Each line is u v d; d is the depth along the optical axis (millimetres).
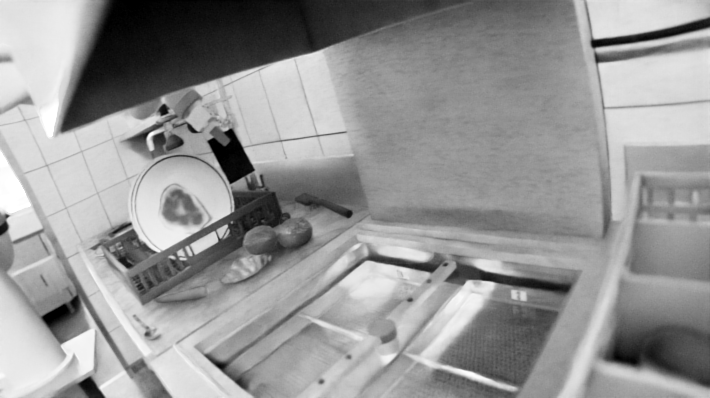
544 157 646
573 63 542
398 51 756
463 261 779
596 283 526
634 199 420
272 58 812
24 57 347
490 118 688
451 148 773
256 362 742
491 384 541
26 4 210
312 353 736
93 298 1883
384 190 950
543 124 623
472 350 625
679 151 533
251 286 846
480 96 682
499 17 591
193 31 677
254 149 1455
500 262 717
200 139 1758
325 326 761
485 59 644
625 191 644
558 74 567
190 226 1071
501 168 715
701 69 486
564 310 502
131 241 1284
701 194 533
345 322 808
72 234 1802
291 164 1294
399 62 766
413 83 767
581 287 532
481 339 644
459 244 771
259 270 915
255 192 1237
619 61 561
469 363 598
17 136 1599
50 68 250
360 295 893
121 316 830
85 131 1833
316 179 1236
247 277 885
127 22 583
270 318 781
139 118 824
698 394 199
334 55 872
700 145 509
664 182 454
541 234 712
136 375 2038
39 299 2885
